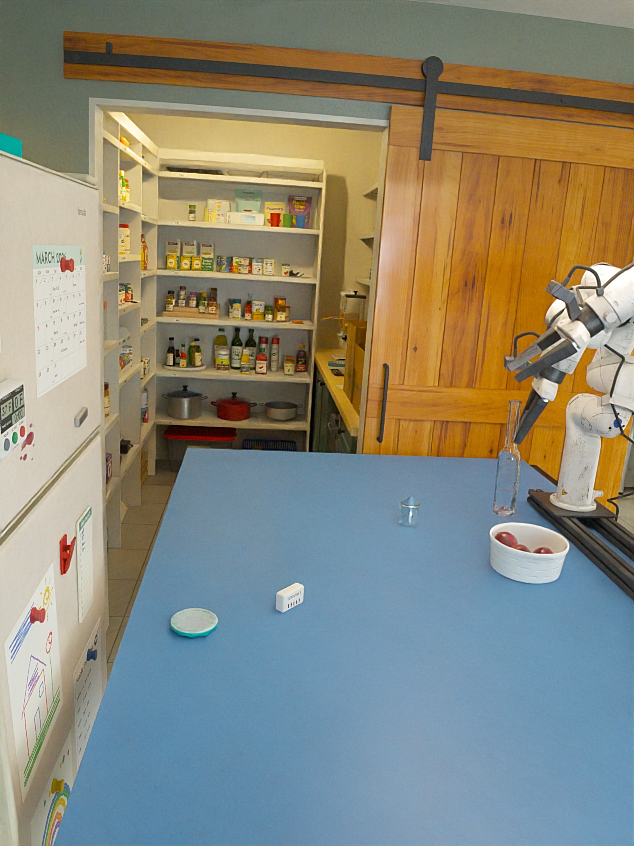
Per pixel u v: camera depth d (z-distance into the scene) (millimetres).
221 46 2139
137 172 3592
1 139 1041
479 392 2470
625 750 950
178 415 4613
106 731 927
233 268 4490
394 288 2348
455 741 954
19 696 903
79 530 1182
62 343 1051
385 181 2260
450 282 2370
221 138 4458
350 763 899
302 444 5039
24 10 2078
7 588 849
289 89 2189
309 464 2191
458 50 2212
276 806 819
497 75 2227
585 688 1094
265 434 5005
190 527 1637
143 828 771
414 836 786
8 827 729
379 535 1664
